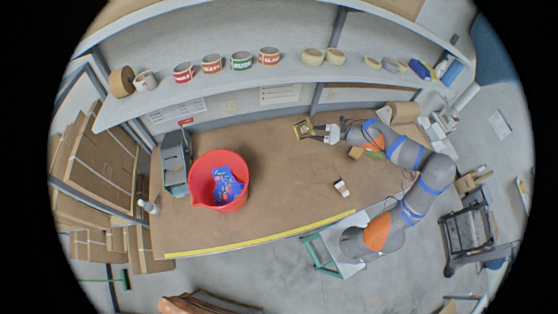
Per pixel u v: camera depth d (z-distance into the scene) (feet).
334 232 3.517
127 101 1.644
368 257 2.859
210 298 4.263
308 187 3.548
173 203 2.967
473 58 3.408
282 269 5.174
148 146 3.512
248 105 3.713
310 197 3.452
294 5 1.960
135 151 3.031
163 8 0.816
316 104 4.124
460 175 8.066
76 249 1.922
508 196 4.383
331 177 3.722
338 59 2.364
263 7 1.883
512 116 3.692
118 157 2.333
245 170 2.712
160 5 0.775
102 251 2.676
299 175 3.649
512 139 3.955
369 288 5.010
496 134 4.997
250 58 1.989
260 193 3.359
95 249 2.396
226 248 2.765
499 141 4.862
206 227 2.882
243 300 4.443
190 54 2.166
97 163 1.679
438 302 4.477
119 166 2.338
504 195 4.677
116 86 1.370
